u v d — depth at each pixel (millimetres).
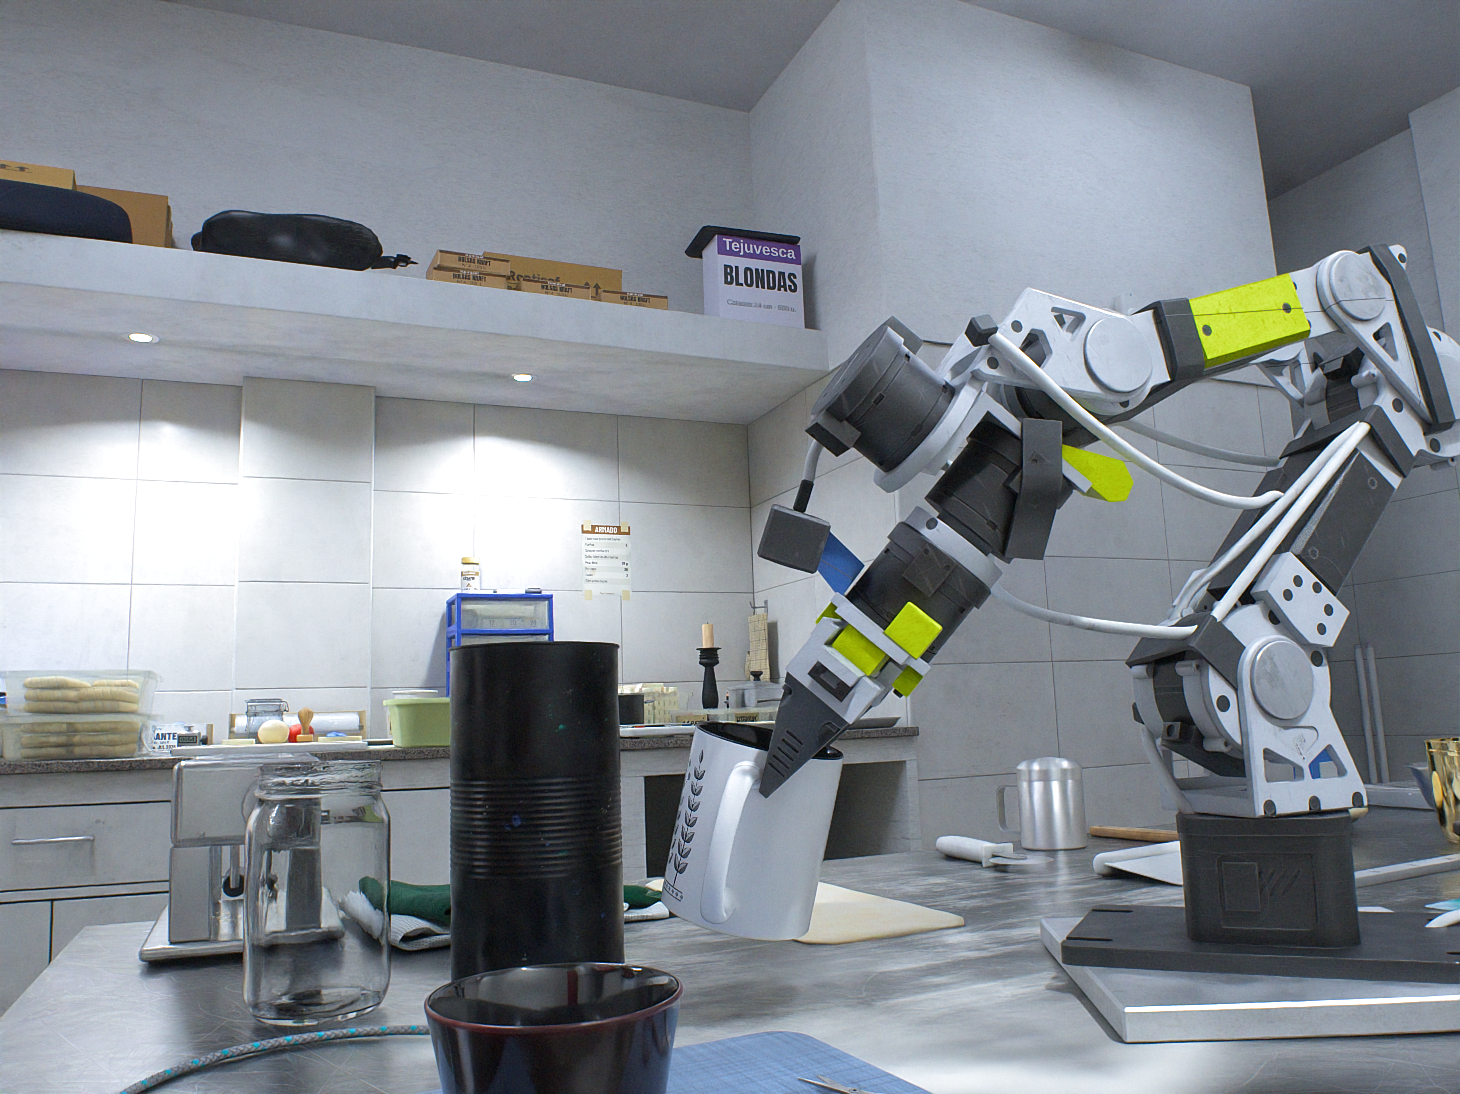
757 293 3030
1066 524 2931
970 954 674
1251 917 548
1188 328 580
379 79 3134
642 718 2630
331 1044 524
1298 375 694
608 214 3361
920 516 561
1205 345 584
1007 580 2821
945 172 2947
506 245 3211
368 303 2540
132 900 1914
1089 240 3124
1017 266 2996
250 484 2857
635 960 694
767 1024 539
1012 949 683
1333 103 3651
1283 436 3341
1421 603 3758
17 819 1862
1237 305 595
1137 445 3083
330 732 2732
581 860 588
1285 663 559
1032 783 1150
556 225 3285
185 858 726
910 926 756
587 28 3144
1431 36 3267
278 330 2574
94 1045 526
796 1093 432
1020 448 541
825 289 3092
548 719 591
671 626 3377
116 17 2862
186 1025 562
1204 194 3360
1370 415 607
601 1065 311
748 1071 462
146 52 2881
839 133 3039
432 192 3145
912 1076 451
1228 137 3454
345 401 2991
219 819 735
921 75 2970
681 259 3439
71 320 2446
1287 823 545
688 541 3446
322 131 3043
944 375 598
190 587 2849
